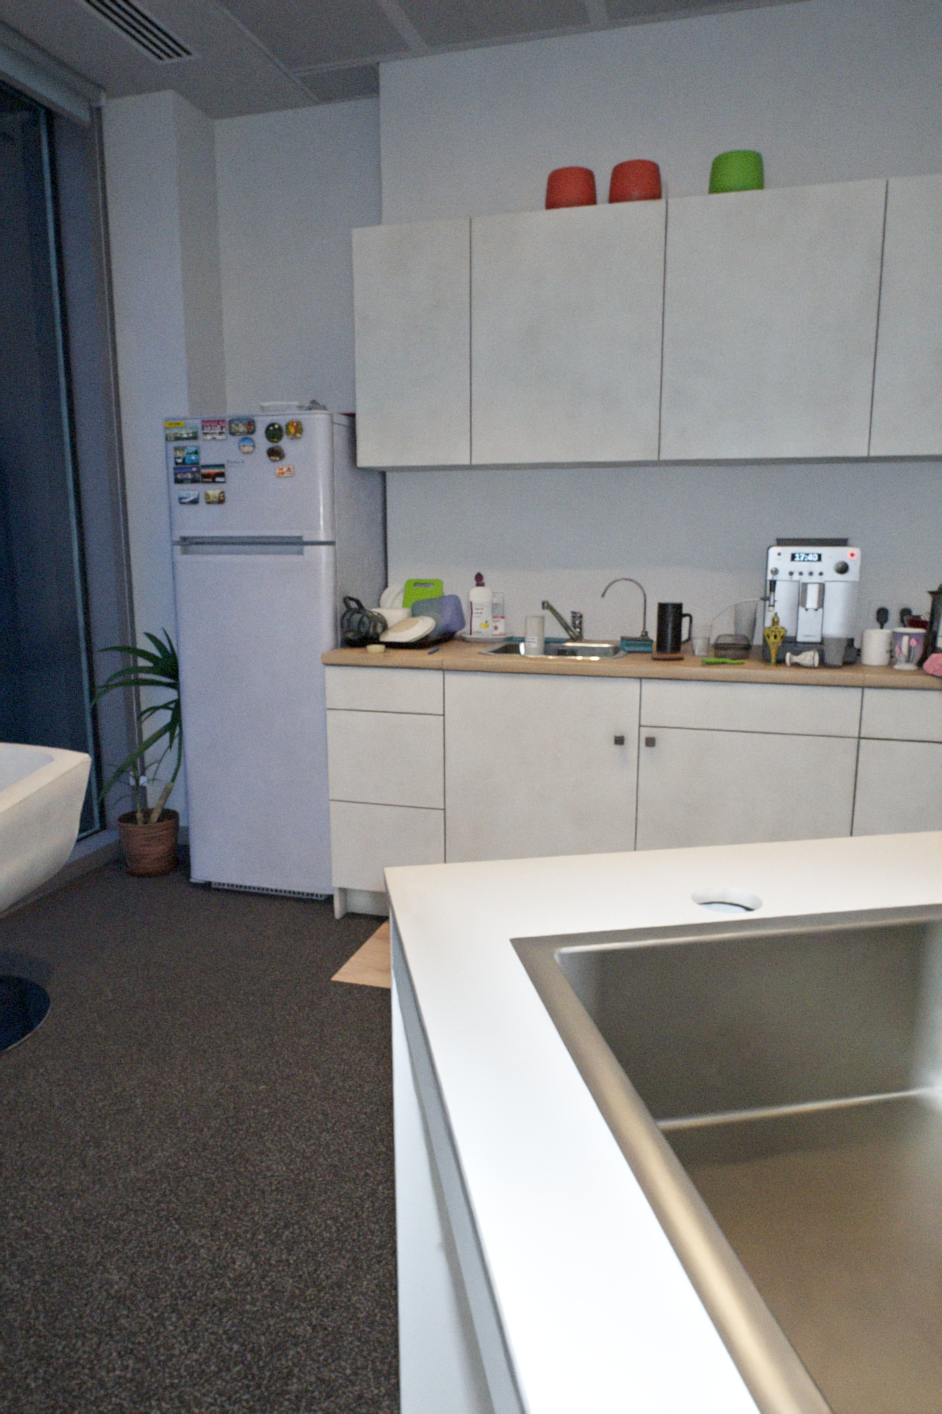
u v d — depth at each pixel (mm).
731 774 2724
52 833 2444
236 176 3679
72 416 3626
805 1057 970
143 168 3487
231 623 3215
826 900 1019
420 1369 1236
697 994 933
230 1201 1857
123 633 3782
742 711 2683
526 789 2909
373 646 3028
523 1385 442
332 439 3066
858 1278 762
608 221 2820
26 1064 2336
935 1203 845
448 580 3491
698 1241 526
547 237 2878
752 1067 961
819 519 3095
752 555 3174
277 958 2921
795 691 2632
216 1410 1409
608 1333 468
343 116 3521
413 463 3128
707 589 3236
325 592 3105
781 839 2718
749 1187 866
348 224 3591
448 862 3030
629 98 3021
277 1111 2148
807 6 2835
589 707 2806
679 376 2845
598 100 3048
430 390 3066
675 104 2987
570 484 3301
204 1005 2630
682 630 3285
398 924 964
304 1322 1570
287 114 3578
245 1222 1800
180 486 3174
